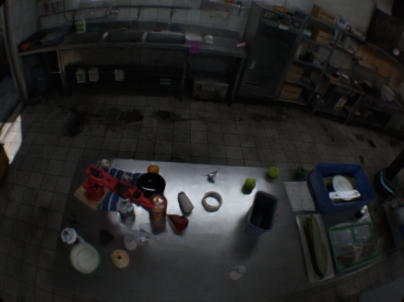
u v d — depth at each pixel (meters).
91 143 2.307
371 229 1.159
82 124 2.471
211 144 2.600
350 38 2.774
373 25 2.381
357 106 3.173
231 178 1.294
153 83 2.974
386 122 3.484
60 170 1.996
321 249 1.010
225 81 3.027
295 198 1.262
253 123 2.996
